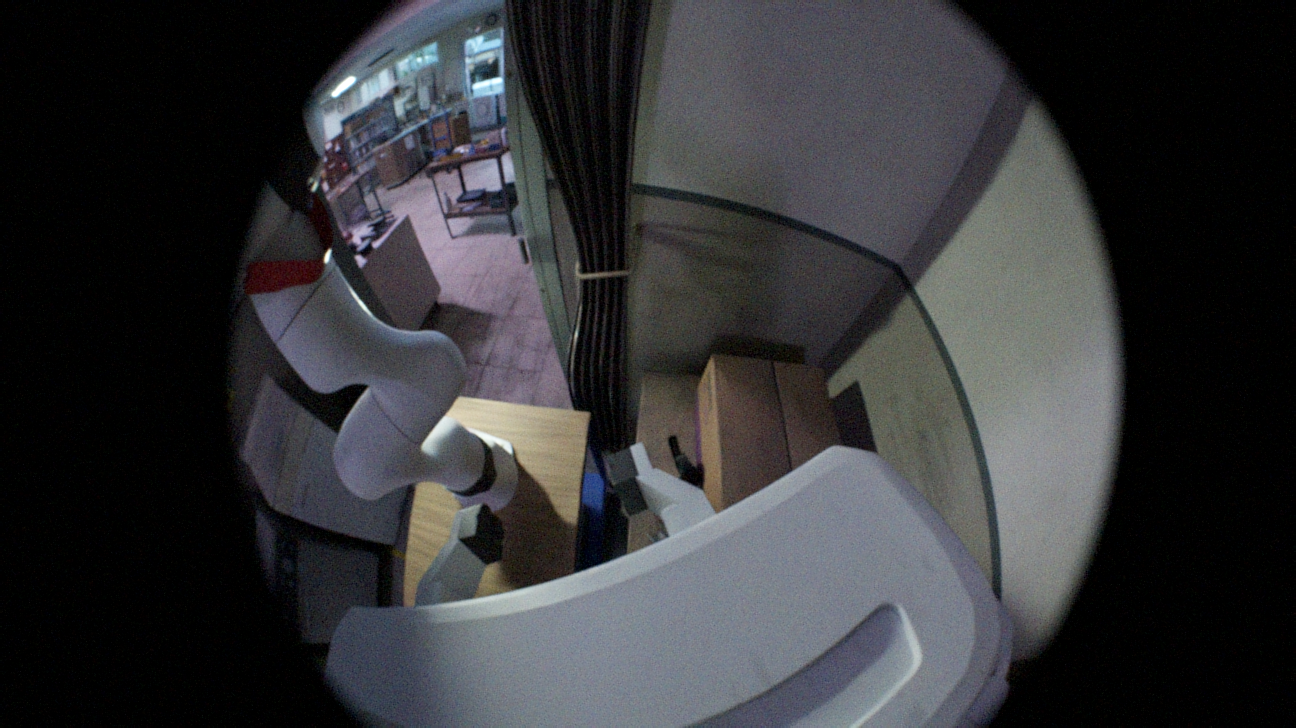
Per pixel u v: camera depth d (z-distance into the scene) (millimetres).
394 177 2585
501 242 2109
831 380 655
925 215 326
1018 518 142
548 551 490
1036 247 123
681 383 652
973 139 170
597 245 387
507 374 1505
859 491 55
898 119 215
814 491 59
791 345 667
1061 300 96
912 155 251
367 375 175
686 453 570
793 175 336
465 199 1944
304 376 106
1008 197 149
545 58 163
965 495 248
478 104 3816
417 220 2228
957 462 277
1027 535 118
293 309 76
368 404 200
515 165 317
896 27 97
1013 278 177
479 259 1965
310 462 394
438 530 445
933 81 136
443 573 62
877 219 364
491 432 587
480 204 1956
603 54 182
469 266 1909
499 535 91
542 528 511
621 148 280
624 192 344
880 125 234
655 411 606
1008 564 132
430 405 260
